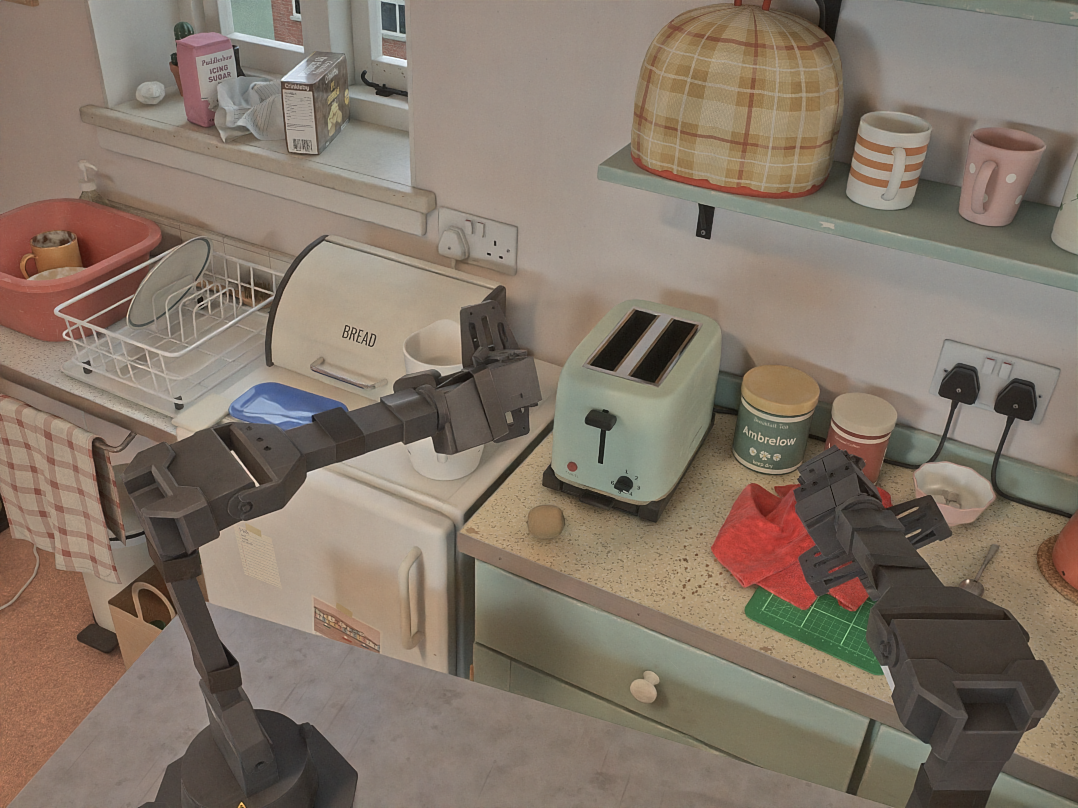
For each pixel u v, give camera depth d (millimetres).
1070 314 1342
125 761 1125
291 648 1267
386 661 1256
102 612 2312
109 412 1695
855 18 1293
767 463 1495
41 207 2007
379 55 2043
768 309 1547
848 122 1358
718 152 1256
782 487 1471
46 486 1804
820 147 1245
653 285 1622
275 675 1231
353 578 1538
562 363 1786
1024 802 1141
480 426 967
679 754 1160
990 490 1414
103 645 2293
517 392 989
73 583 2511
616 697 1386
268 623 1299
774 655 1219
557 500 1441
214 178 1950
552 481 1441
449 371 1372
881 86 1317
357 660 1255
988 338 1409
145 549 2216
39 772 1109
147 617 2206
